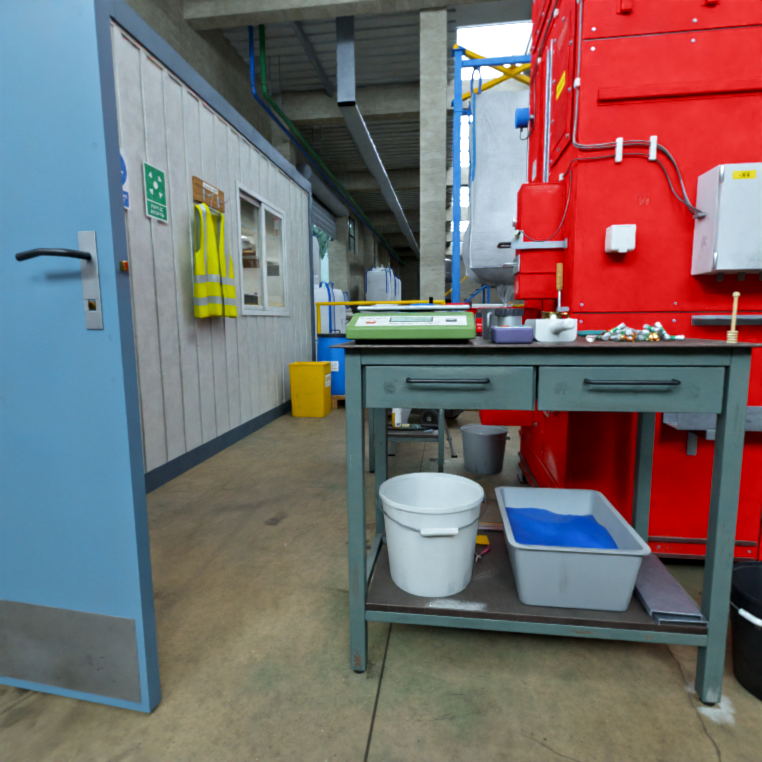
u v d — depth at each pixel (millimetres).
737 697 1162
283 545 1970
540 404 1096
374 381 1141
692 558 1654
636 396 1065
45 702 1167
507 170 5522
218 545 1976
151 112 2607
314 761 1004
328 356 4905
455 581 1242
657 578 1265
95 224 985
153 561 1849
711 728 1075
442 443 2806
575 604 1180
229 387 3537
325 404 4594
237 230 3666
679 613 1116
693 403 1051
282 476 2841
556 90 1817
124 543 1072
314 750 1030
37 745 1049
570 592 1174
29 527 1127
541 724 1090
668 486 1640
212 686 1213
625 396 1068
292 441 3660
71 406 1056
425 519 1191
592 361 1069
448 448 3419
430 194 7569
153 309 2639
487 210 5536
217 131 3322
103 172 966
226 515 2280
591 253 1579
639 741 1044
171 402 2818
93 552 1094
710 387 1042
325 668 1272
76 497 1085
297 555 1885
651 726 1082
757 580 1284
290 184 4856
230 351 3575
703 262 1471
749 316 1535
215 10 7251
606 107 1518
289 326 4895
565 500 1522
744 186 1373
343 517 2243
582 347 1040
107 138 963
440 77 7331
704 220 1467
